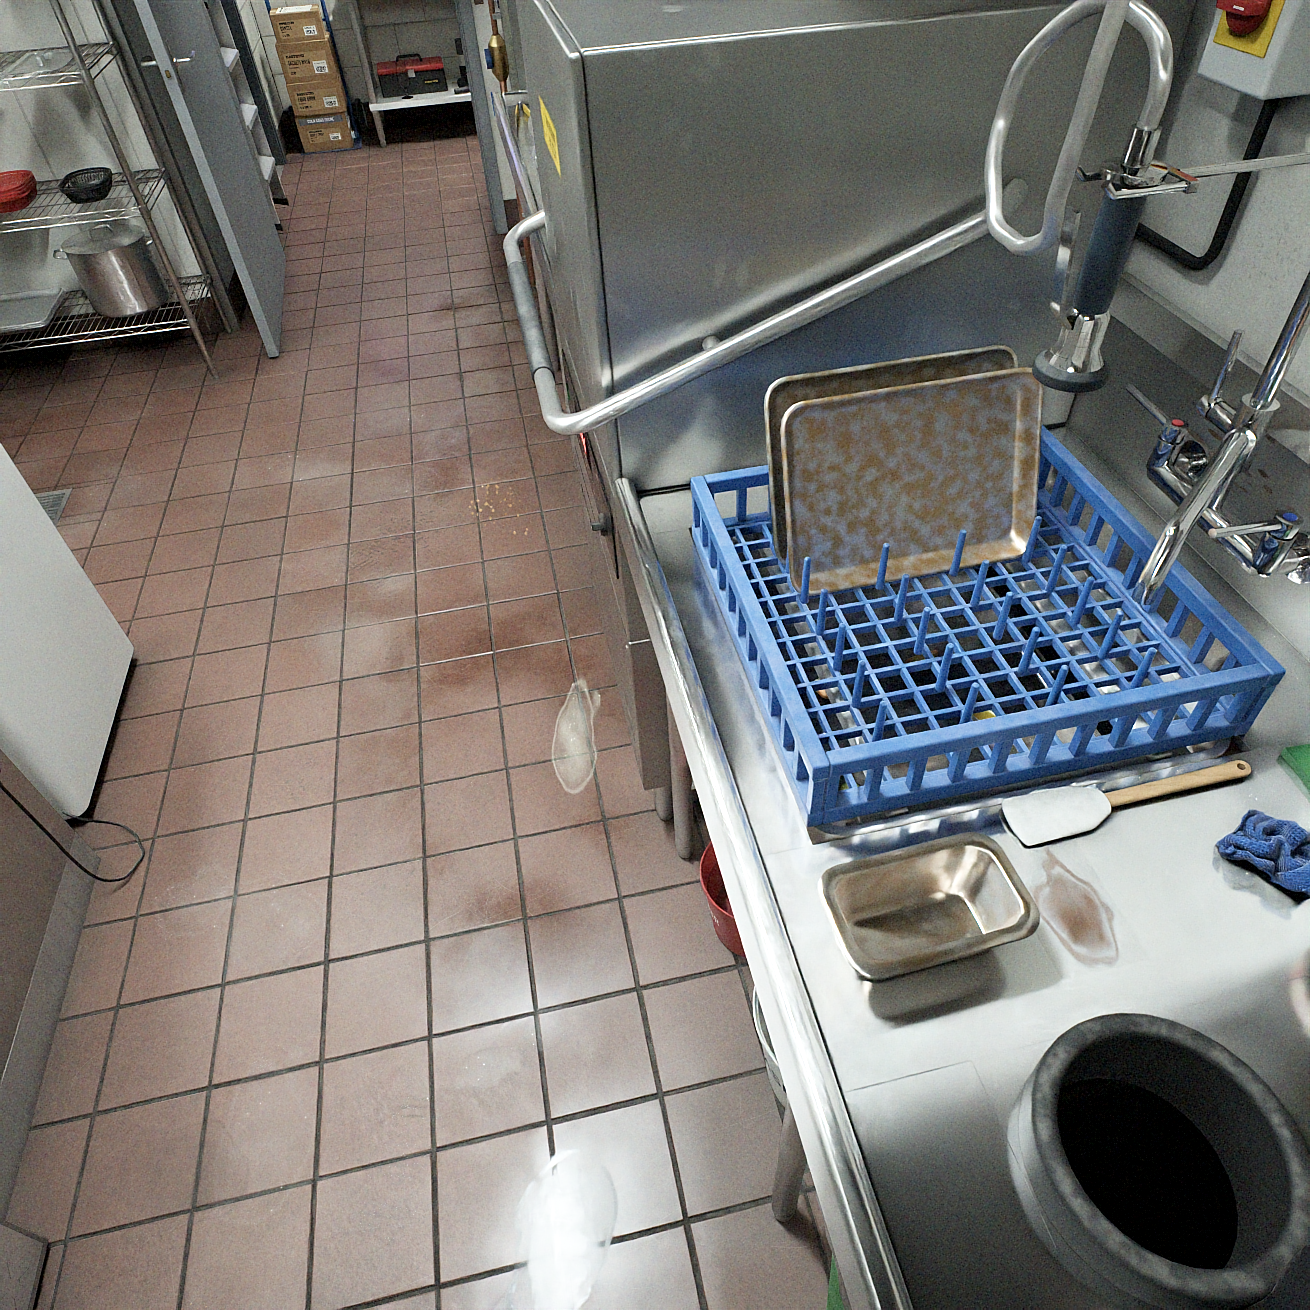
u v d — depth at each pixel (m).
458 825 2.018
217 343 3.788
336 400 3.402
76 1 3.028
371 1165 1.538
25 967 1.672
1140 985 0.787
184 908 1.902
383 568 2.677
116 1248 1.465
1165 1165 1.125
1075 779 0.944
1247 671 0.906
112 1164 1.554
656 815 2.014
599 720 2.220
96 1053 1.691
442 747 2.180
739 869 0.847
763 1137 1.540
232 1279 1.427
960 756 0.887
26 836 1.748
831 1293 1.241
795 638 1.082
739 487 1.198
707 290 1.145
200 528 2.859
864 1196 0.652
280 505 2.930
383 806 2.064
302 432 3.248
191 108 3.094
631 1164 1.519
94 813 2.086
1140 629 1.091
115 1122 1.602
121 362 3.703
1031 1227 0.663
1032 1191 0.680
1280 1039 0.750
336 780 2.128
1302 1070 0.732
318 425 3.278
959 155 1.095
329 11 5.479
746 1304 1.375
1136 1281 0.613
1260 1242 0.645
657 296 1.136
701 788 0.965
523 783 2.094
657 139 1.011
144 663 2.435
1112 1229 0.623
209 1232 1.475
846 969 0.808
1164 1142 1.117
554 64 1.075
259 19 5.434
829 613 1.118
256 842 2.010
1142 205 0.776
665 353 1.192
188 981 1.784
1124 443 1.294
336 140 5.592
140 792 2.124
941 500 1.138
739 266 1.132
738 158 1.043
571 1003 1.723
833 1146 0.676
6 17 3.019
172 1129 1.590
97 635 2.228
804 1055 0.723
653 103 0.985
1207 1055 0.703
